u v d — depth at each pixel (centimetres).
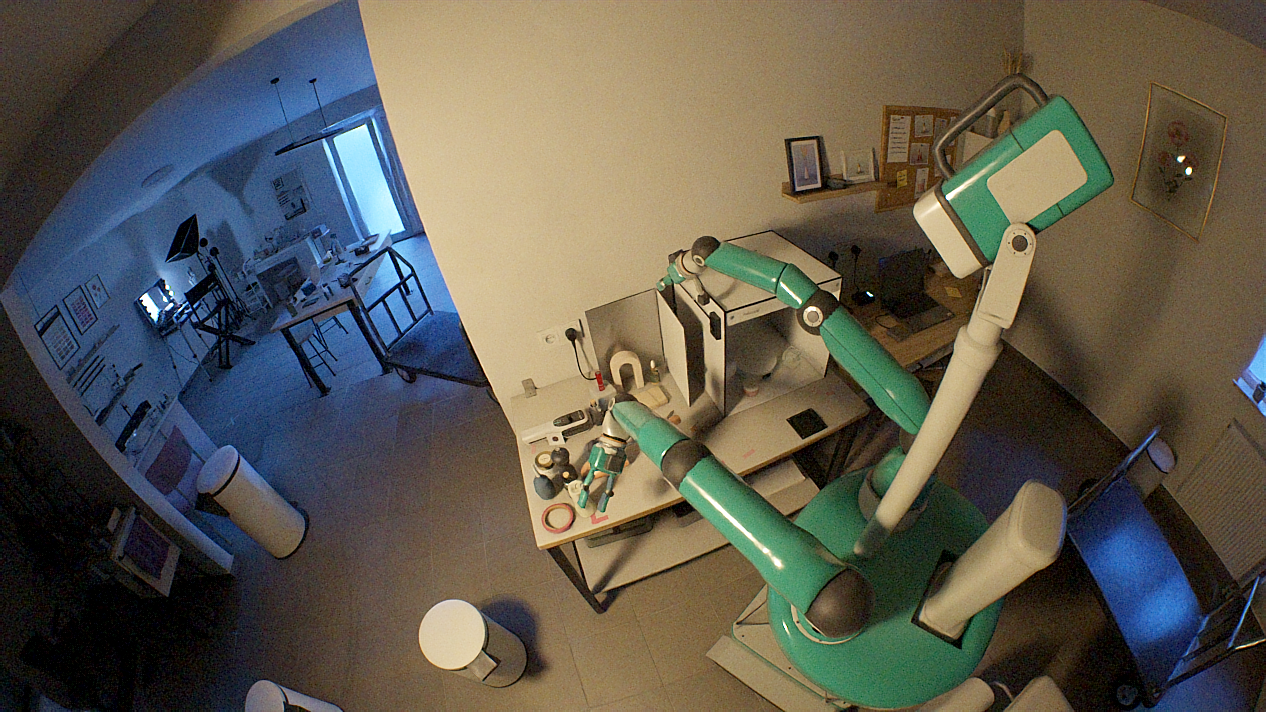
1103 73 87.7
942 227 31.3
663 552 150.4
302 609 145.8
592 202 120.6
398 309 393.1
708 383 133.6
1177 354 90.1
